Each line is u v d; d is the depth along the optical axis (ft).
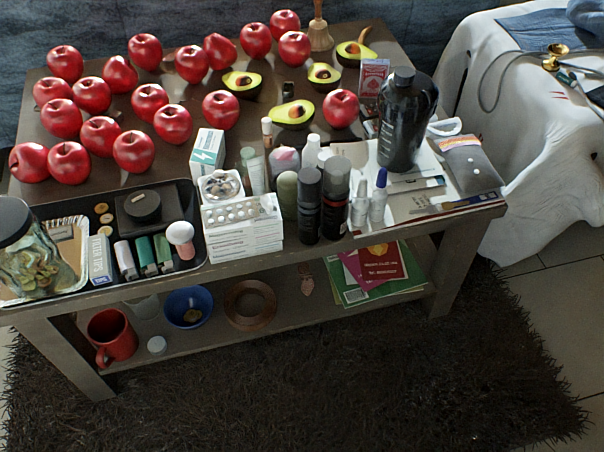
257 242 2.682
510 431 3.573
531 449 3.511
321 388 3.718
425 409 3.627
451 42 4.329
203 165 2.938
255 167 2.713
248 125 3.455
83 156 2.960
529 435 3.498
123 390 3.773
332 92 3.281
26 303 2.575
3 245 2.240
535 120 3.530
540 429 3.532
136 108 3.274
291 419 3.634
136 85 3.642
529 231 3.856
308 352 3.898
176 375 3.792
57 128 3.190
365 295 3.721
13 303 2.529
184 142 3.269
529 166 3.549
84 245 2.776
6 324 2.606
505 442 3.478
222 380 3.766
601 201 3.453
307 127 3.438
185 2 4.146
